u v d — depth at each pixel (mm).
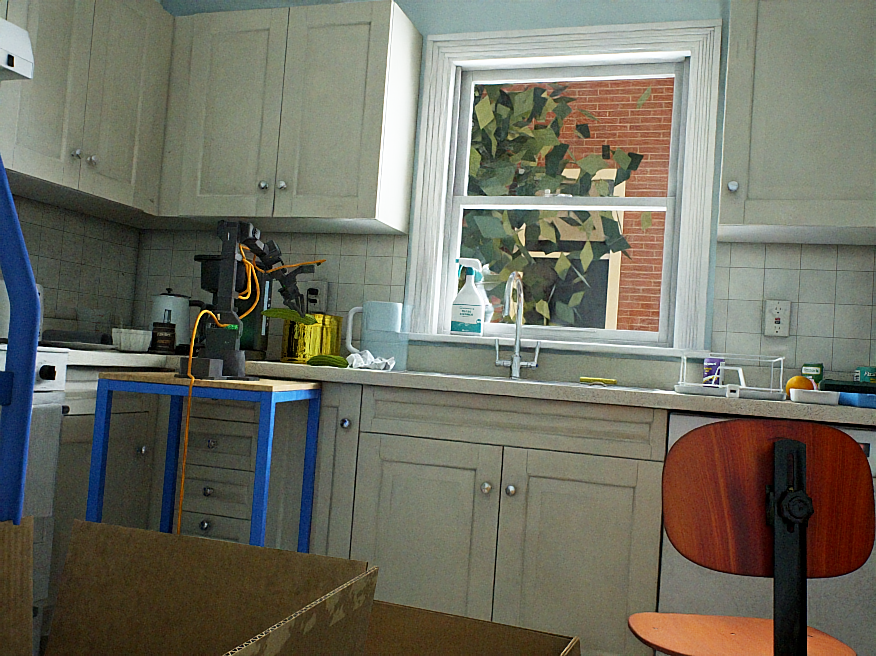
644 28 2944
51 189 2754
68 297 3172
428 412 2510
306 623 552
